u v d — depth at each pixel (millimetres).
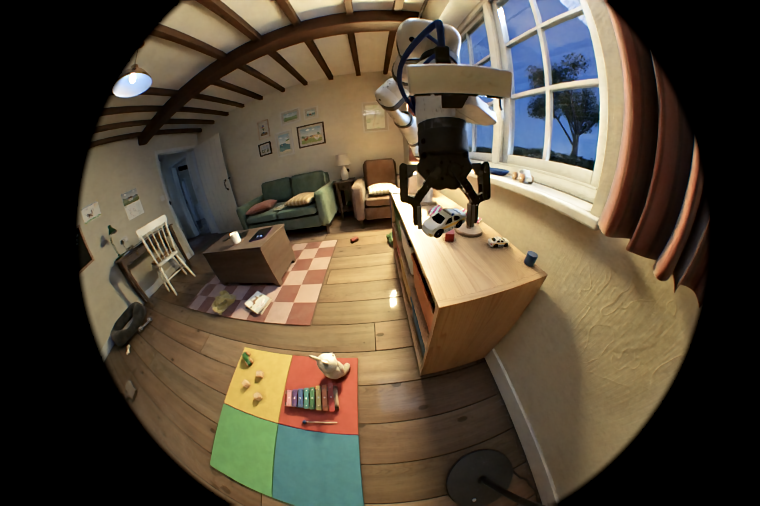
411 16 604
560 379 219
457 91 94
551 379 251
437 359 502
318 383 565
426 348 452
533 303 403
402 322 918
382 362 696
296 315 945
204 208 2206
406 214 782
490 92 89
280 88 1497
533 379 322
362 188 1860
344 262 1498
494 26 316
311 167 2322
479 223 652
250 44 493
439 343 415
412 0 450
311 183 2176
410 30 120
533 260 368
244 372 511
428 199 889
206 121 1319
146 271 669
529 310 417
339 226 2247
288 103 1750
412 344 782
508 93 85
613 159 128
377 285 1218
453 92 96
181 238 1420
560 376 224
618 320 118
